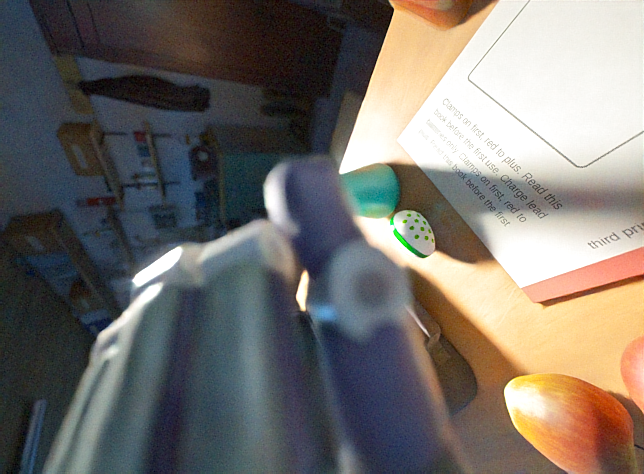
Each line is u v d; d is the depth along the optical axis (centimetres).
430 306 27.7
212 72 133.4
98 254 234.9
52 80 144.1
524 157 17.9
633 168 13.7
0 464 146.6
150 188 199.4
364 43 144.4
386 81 27.9
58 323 233.6
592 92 14.6
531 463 21.2
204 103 186.9
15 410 164.8
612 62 13.8
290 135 236.1
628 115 13.6
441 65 22.3
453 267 24.5
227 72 136.9
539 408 15.6
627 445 13.1
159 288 5.1
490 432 23.9
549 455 15.1
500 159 19.2
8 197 171.1
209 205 205.5
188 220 260.1
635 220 14.0
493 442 23.8
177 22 113.9
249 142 198.7
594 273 15.7
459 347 25.3
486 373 23.3
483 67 19.2
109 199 189.8
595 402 14.4
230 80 140.3
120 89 149.6
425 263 27.3
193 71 128.9
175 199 235.9
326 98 186.0
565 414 14.6
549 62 15.9
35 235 175.1
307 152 214.1
